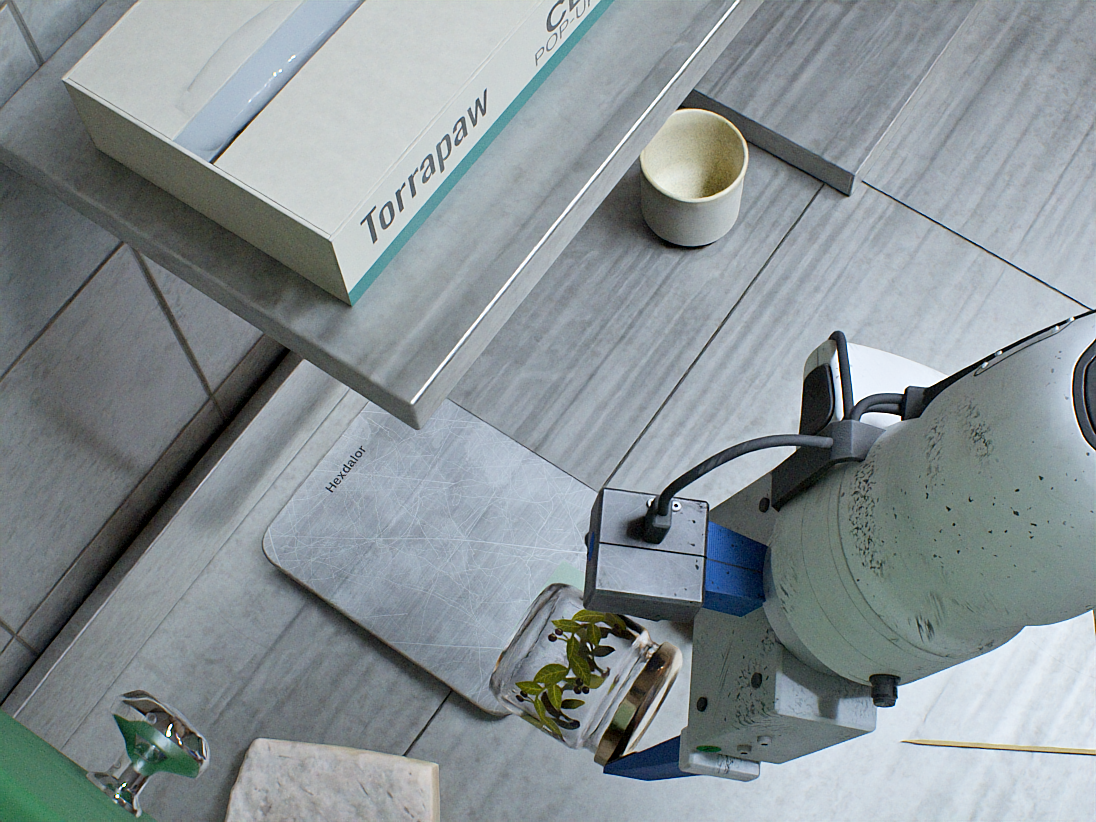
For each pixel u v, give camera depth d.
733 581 0.589
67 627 0.990
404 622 1.057
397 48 0.623
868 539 0.523
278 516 1.094
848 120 1.197
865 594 0.527
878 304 1.164
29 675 0.977
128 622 1.038
